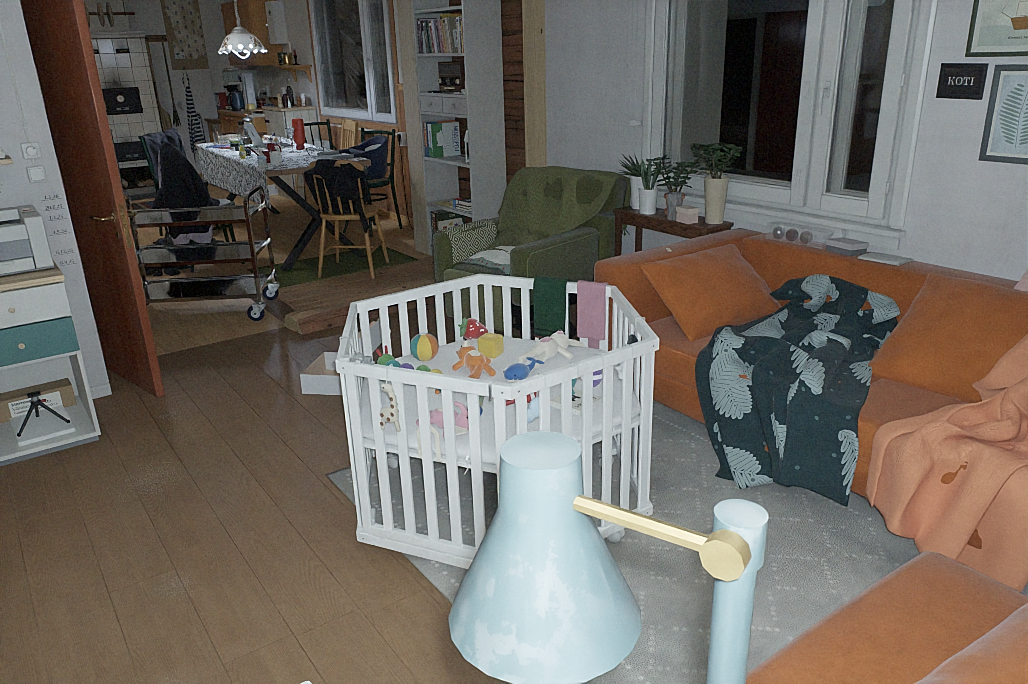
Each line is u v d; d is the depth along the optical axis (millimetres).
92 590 2397
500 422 2081
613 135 4391
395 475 2973
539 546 448
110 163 3323
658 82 4000
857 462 2433
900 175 3096
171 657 2119
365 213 5486
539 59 4765
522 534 451
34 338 3060
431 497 2271
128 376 3895
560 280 2892
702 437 3181
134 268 3494
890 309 2930
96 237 3649
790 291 3281
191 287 4899
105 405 3672
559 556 448
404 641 2149
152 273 5798
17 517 2794
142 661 2109
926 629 1524
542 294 2928
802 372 2556
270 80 9312
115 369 3999
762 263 3437
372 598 2322
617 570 485
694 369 2914
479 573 471
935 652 1466
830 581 2319
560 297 2904
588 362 2170
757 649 2070
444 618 2231
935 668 1310
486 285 3031
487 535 477
